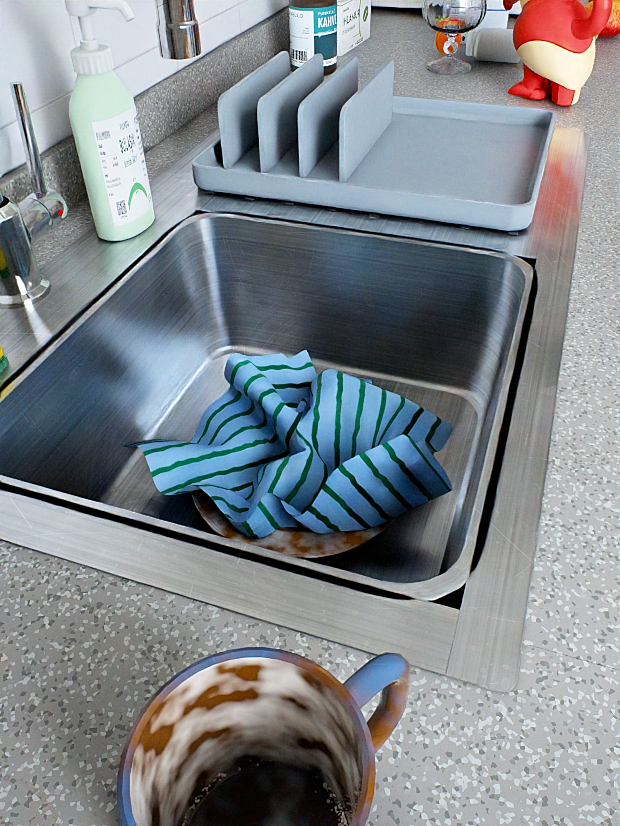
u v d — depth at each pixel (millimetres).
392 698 272
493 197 709
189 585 375
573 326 554
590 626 354
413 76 1065
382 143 827
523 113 861
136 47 806
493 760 305
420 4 1354
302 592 370
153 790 238
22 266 575
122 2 545
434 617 358
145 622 361
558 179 763
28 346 545
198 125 919
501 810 290
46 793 298
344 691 232
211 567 384
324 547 562
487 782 298
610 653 342
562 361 520
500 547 390
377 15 1379
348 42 1169
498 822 286
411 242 660
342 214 708
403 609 361
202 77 940
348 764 247
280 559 387
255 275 739
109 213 651
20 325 567
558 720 318
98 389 603
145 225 686
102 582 380
